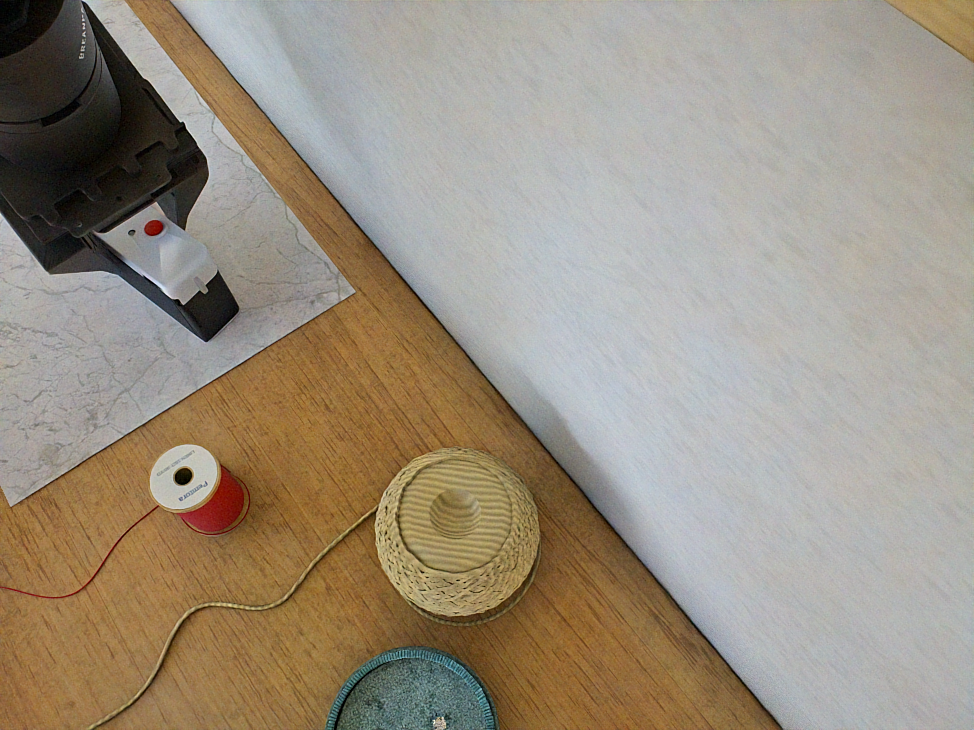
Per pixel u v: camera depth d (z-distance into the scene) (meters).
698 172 0.174
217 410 0.417
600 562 0.380
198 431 0.411
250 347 0.433
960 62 0.109
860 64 0.123
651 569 0.376
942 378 0.147
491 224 0.295
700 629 0.365
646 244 0.210
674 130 0.173
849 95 0.129
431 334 0.439
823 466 0.199
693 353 0.223
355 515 0.391
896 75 0.119
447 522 0.329
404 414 0.416
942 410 0.152
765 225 0.165
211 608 0.369
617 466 0.332
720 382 0.219
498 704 0.350
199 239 0.468
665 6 0.153
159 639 0.362
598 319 0.264
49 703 0.349
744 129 0.154
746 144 0.156
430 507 0.328
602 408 0.308
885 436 0.171
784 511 0.230
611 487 0.355
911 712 0.234
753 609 0.295
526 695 0.352
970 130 0.114
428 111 0.284
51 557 0.380
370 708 0.330
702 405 0.236
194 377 0.425
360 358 0.431
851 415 0.177
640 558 0.381
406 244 0.411
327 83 0.366
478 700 0.332
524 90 0.218
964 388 0.144
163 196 0.344
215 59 0.541
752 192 0.163
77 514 0.390
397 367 0.429
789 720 0.333
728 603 0.314
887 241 0.140
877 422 0.171
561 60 0.194
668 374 0.243
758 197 0.162
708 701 0.351
